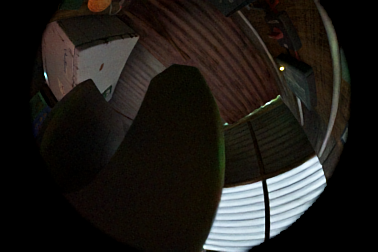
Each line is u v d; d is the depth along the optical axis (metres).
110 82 0.867
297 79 0.257
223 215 0.628
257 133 1.112
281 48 0.313
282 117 0.969
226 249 0.268
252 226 0.378
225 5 0.242
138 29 0.793
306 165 0.460
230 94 1.052
